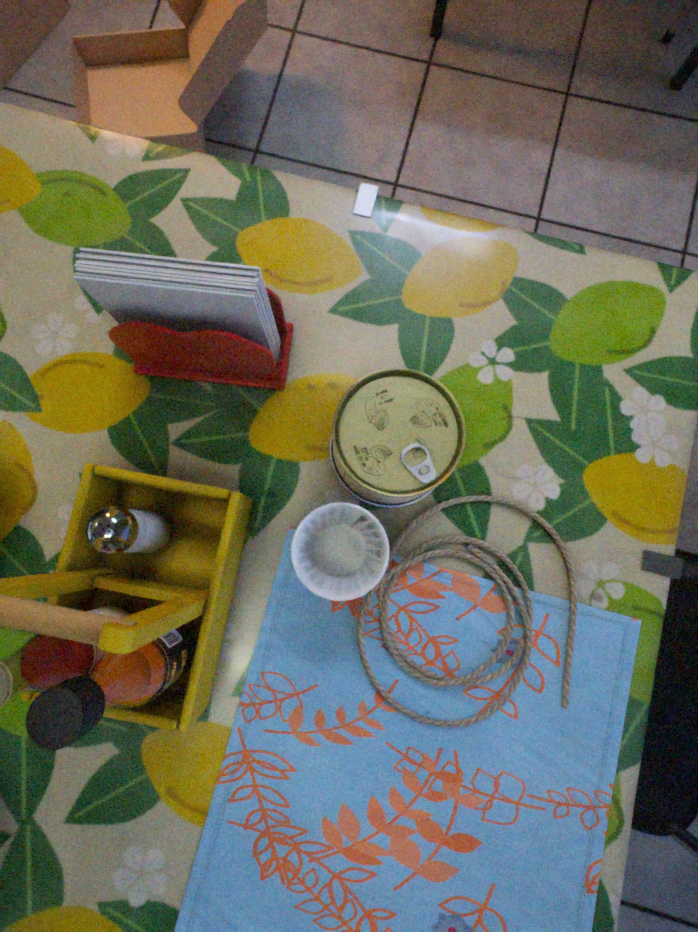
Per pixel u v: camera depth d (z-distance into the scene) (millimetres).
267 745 392
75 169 467
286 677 399
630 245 1269
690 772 663
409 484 361
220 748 392
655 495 422
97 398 435
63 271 452
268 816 384
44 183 465
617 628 405
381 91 1336
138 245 456
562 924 373
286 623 406
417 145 1312
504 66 1346
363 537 412
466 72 1344
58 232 458
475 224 459
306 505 421
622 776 389
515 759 390
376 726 394
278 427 431
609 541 416
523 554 414
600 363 439
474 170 1301
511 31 1362
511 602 403
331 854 380
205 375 431
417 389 372
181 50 1328
